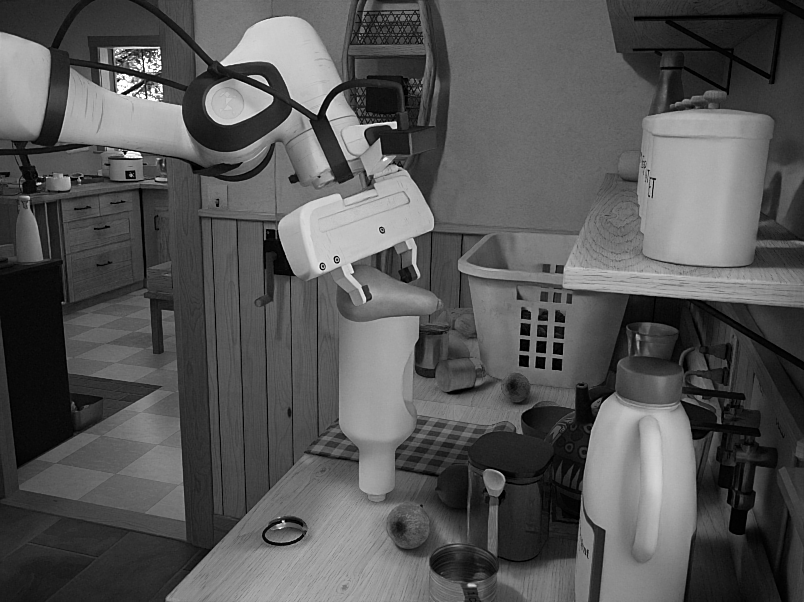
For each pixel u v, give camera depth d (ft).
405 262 2.890
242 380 8.032
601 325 4.922
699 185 2.303
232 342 7.954
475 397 4.924
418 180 7.012
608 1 3.485
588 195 6.599
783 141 3.505
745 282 2.181
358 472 3.861
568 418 3.423
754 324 3.705
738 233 2.328
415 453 4.047
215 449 8.328
